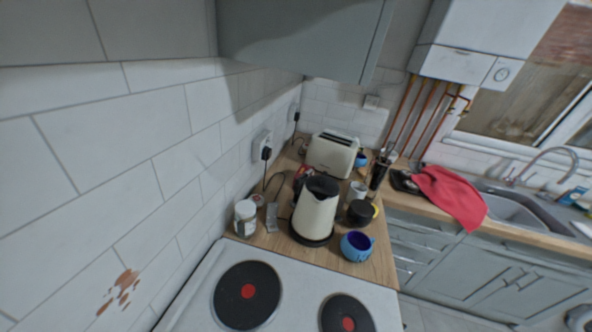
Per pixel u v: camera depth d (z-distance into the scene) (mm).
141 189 314
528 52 823
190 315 475
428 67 926
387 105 1314
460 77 919
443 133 1335
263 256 632
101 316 301
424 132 1316
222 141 519
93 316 288
